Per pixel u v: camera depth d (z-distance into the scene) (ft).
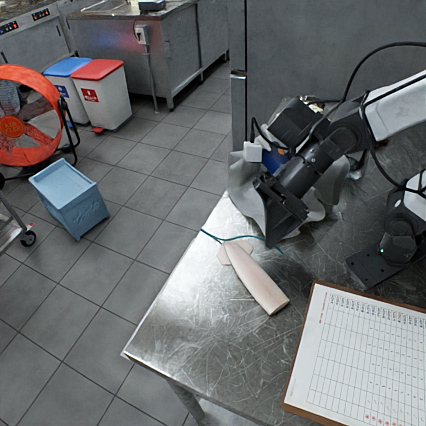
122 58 8.116
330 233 2.077
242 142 4.321
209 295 1.835
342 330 1.611
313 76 3.244
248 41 3.286
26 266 5.472
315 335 1.608
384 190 2.312
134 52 7.820
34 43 10.197
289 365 1.526
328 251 1.981
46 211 6.422
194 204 6.256
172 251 5.516
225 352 1.599
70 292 5.060
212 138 7.750
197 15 8.335
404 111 1.253
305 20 2.884
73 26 8.023
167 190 6.585
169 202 6.342
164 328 1.711
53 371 4.171
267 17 3.020
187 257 2.030
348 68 3.018
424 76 1.109
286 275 1.888
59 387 4.018
